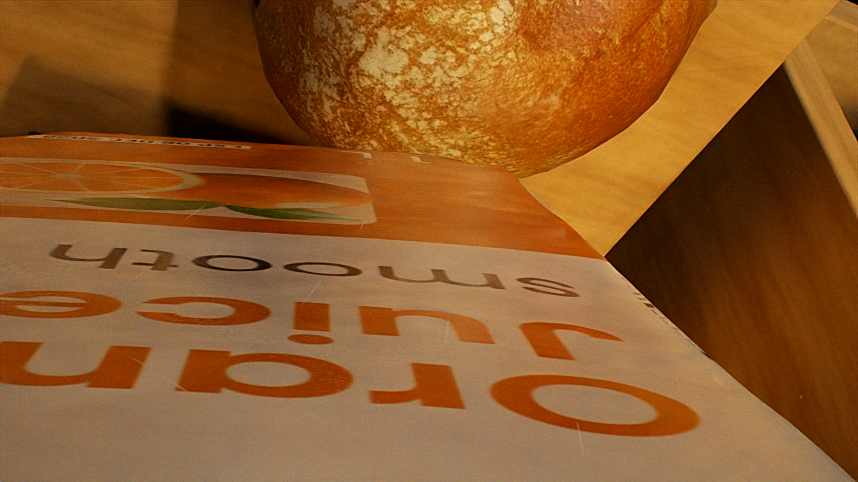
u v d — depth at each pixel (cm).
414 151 30.8
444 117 29.7
